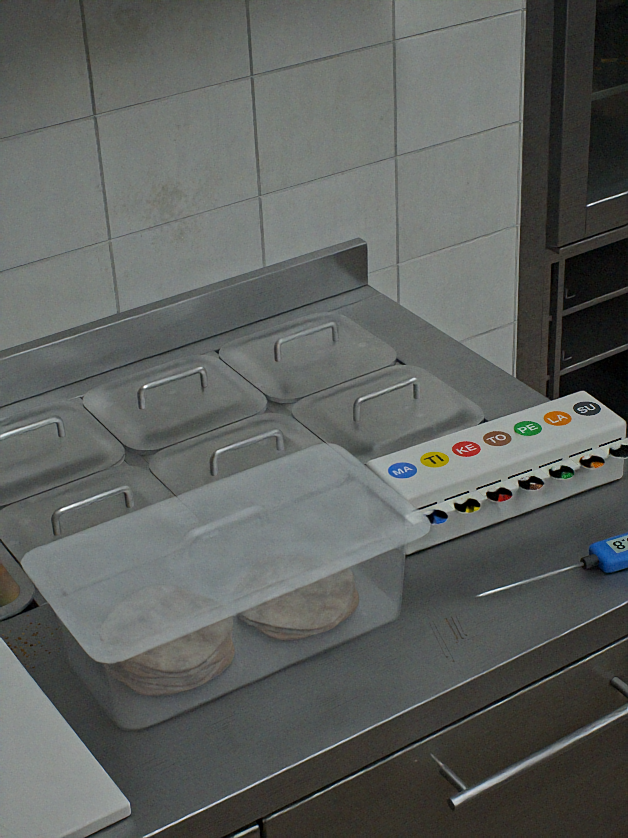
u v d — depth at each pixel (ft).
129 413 5.529
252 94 5.791
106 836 3.838
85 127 5.456
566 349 8.697
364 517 4.974
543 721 4.581
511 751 4.557
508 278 6.953
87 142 5.487
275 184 6.020
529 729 4.559
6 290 5.564
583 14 6.630
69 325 5.777
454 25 6.174
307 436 5.374
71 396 5.719
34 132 5.359
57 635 4.526
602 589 4.601
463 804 4.285
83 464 5.266
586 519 4.911
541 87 6.560
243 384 5.702
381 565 4.751
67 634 4.528
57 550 4.832
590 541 4.810
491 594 4.605
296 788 4.071
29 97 5.288
